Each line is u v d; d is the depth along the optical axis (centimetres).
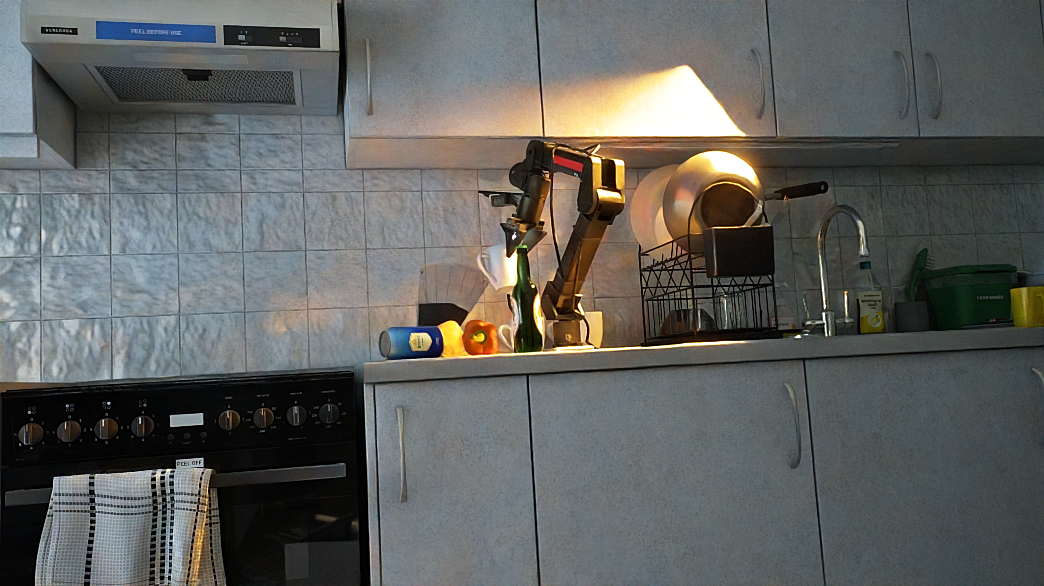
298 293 223.7
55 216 213.5
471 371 171.0
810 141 228.8
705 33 221.4
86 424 158.4
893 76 231.8
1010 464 196.6
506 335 234.1
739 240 197.0
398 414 167.1
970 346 195.4
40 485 155.9
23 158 187.1
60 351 210.5
